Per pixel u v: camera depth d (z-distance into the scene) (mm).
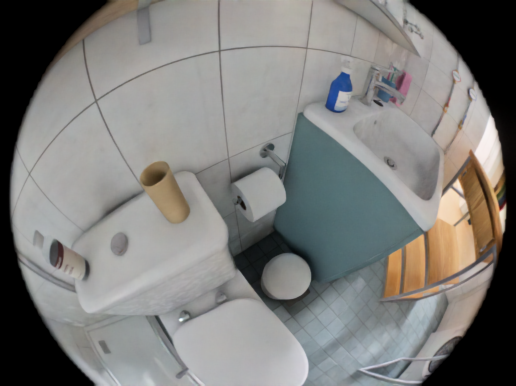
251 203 408
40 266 121
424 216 233
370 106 466
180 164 334
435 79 379
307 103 416
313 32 233
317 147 435
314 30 228
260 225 880
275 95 341
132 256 226
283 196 449
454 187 444
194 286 370
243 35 192
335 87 337
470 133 304
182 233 256
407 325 657
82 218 227
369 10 117
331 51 298
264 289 778
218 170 419
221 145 366
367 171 334
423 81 481
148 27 99
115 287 191
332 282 933
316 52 286
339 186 435
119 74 132
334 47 289
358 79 443
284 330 439
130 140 223
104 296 176
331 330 758
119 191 270
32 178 76
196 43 169
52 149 104
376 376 340
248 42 208
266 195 423
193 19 129
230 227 691
